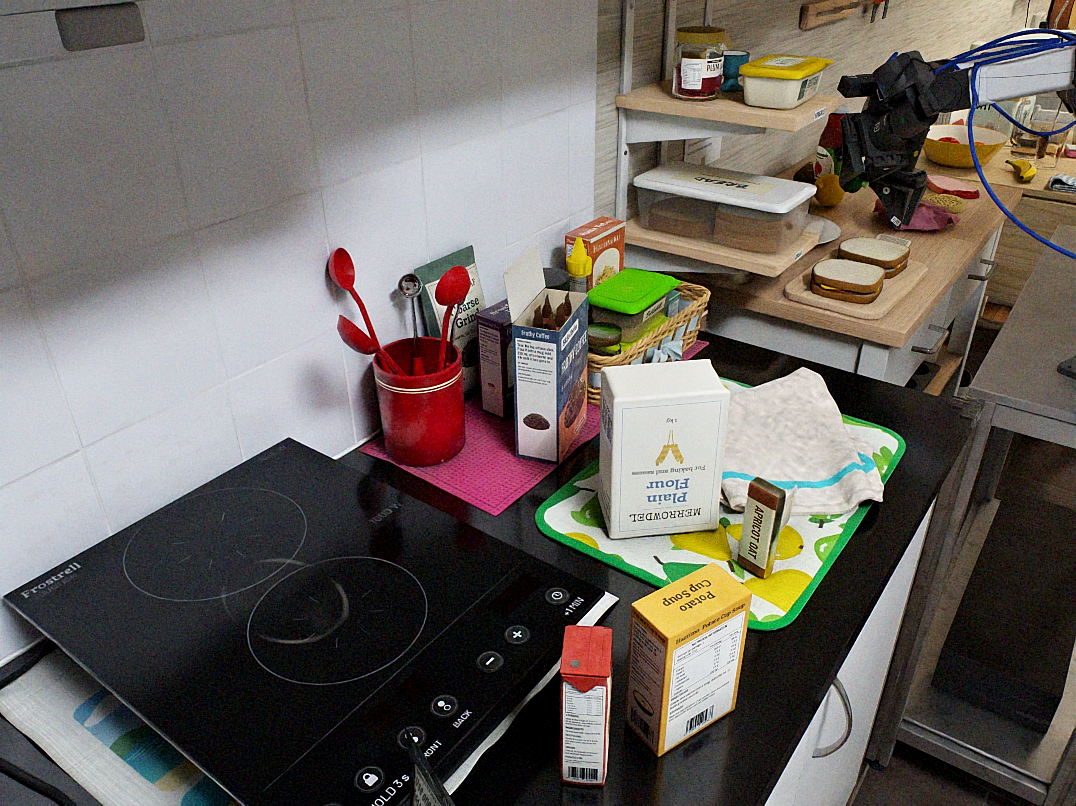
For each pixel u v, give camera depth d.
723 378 1.172
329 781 0.575
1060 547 1.854
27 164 0.655
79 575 0.752
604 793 0.642
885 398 1.130
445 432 0.987
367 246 0.967
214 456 0.880
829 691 0.907
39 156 0.660
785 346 1.502
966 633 1.644
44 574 0.753
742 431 1.018
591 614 0.792
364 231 0.956
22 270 0.675
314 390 0.966
